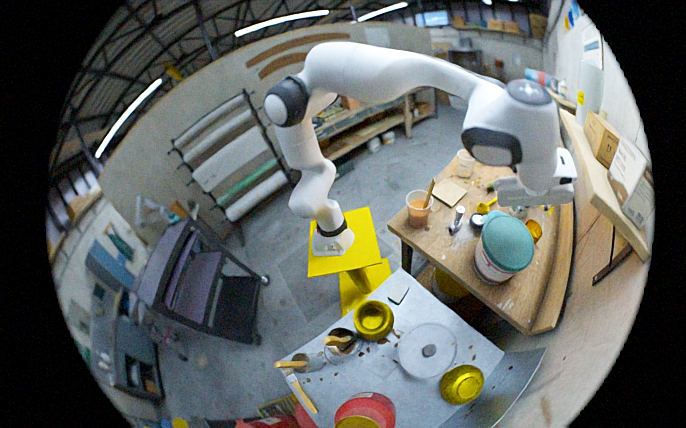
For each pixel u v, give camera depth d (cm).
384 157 260.2
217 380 84.5
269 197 245.9
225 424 31.4
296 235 196.6
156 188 133.1
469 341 35.7
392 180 218.8
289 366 30.4
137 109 184.8
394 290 53.4
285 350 109.8
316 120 206.3
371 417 22.0
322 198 56.9
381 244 161.1
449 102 371.8
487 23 194.0
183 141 123.2
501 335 43.4
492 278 35.2
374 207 195.3
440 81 24.7
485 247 34.5
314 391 35.9
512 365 19.1
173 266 70.9
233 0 128.7
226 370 94.4
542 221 41.1
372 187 219.2
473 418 12.8
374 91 24.1
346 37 189.8
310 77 26.5
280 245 192.2
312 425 40.3
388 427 19.2
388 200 197.0
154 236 147.3
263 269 173.9
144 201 113.3
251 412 64.4
